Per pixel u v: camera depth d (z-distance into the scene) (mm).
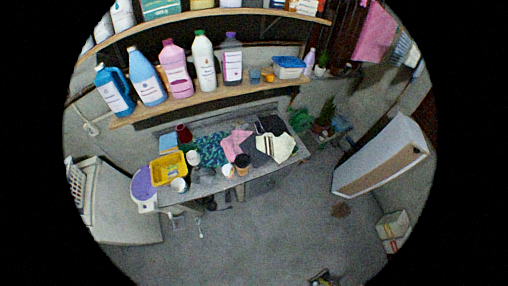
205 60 450
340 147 1949
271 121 987
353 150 1713
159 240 988
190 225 1213
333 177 1564
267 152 771
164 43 351
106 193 605
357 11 1770
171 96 544
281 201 1440
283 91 1031
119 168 926
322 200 1440
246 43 605
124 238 574
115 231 526
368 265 828
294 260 1029
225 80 567
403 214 897
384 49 489
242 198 1288
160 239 1013
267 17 552
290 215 1339
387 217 1079
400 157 683
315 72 1029
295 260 1028
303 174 1657
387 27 360
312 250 1084
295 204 1418
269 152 769
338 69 1026
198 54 426
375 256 881
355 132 1620
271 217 1326
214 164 788
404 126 625
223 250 1086
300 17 392
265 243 1151
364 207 1339
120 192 764
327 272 892
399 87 883
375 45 449
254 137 844
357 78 1275
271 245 1138
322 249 1080
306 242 1145
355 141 1650
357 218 1260
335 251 1045
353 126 1631
